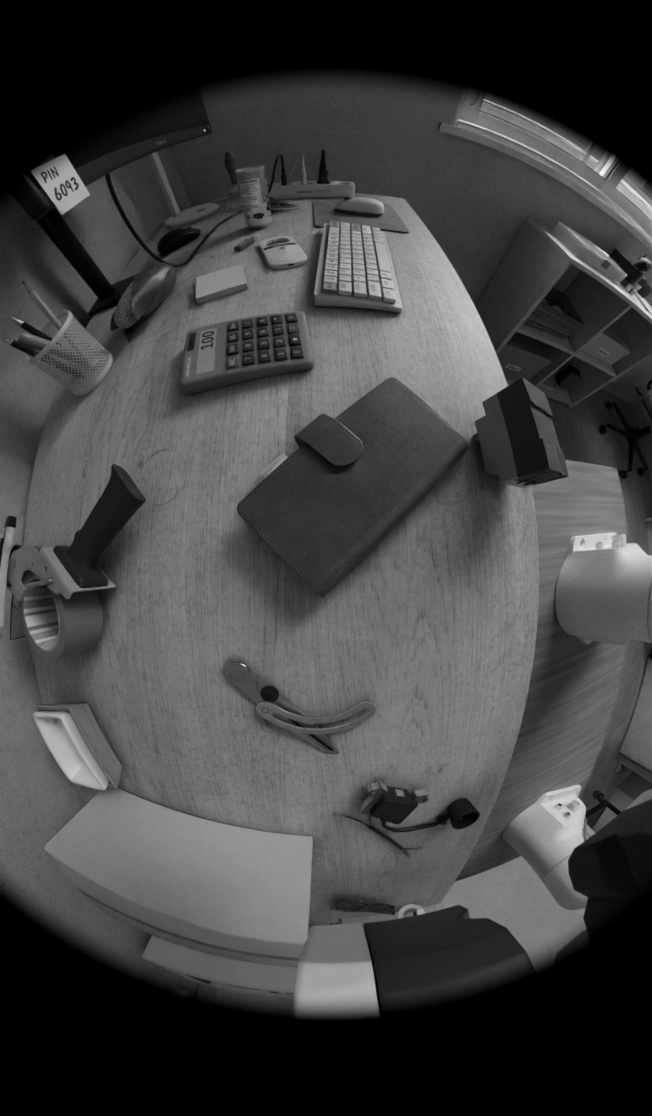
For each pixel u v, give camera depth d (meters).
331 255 0.220
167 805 0.192
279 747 0.205
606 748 0.880
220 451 0.224
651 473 1.017
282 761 0.203
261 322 0.218
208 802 0.195
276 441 0.225
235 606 0.214
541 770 0.263
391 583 0.218
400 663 0.213
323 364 0.233
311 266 0.248
